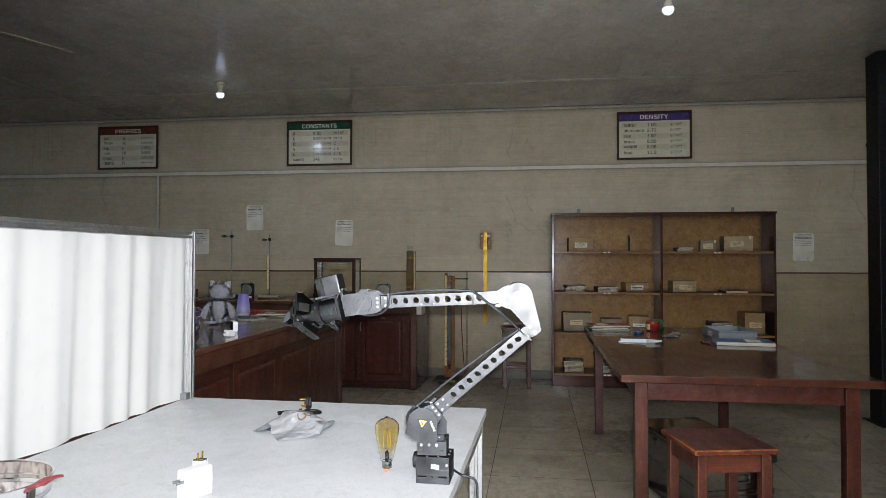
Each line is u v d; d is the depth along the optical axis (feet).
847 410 9.532
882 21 15.323
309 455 6.154
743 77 20.050
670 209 23.323
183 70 19.395
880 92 17.430
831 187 22.599
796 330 22.644
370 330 22.044
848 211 22.505
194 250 8.739
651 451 12.477
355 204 24.930
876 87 17.507
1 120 26.479
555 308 23.753
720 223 23.032
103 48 17.377
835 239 22.541
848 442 9.520
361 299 5.479
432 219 24.504
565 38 16.529
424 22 15.425
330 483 5.388
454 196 24.410
